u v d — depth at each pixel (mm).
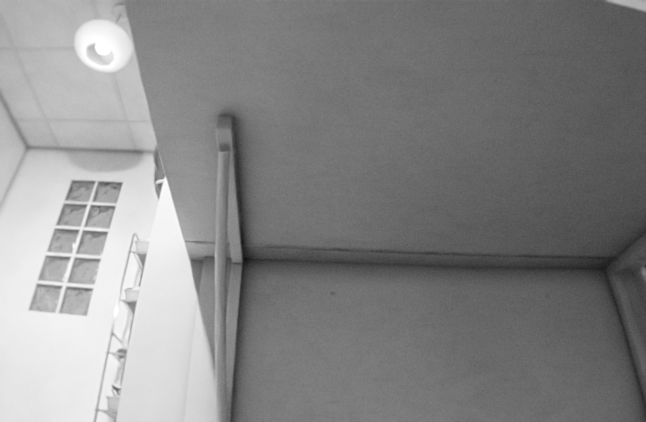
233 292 727
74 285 2578
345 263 806
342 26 426
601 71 463
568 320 785
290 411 653
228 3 402
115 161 3137
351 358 710
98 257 2703
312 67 466
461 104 509
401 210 679
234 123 530
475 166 598
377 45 444
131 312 2534
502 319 774
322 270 793
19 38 2356
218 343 563
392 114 522
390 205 669
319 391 674
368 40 440
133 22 412
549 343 755
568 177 618
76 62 2534
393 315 759
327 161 588
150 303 740
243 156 577
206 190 633
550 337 762
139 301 739
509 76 474
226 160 524
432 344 736
